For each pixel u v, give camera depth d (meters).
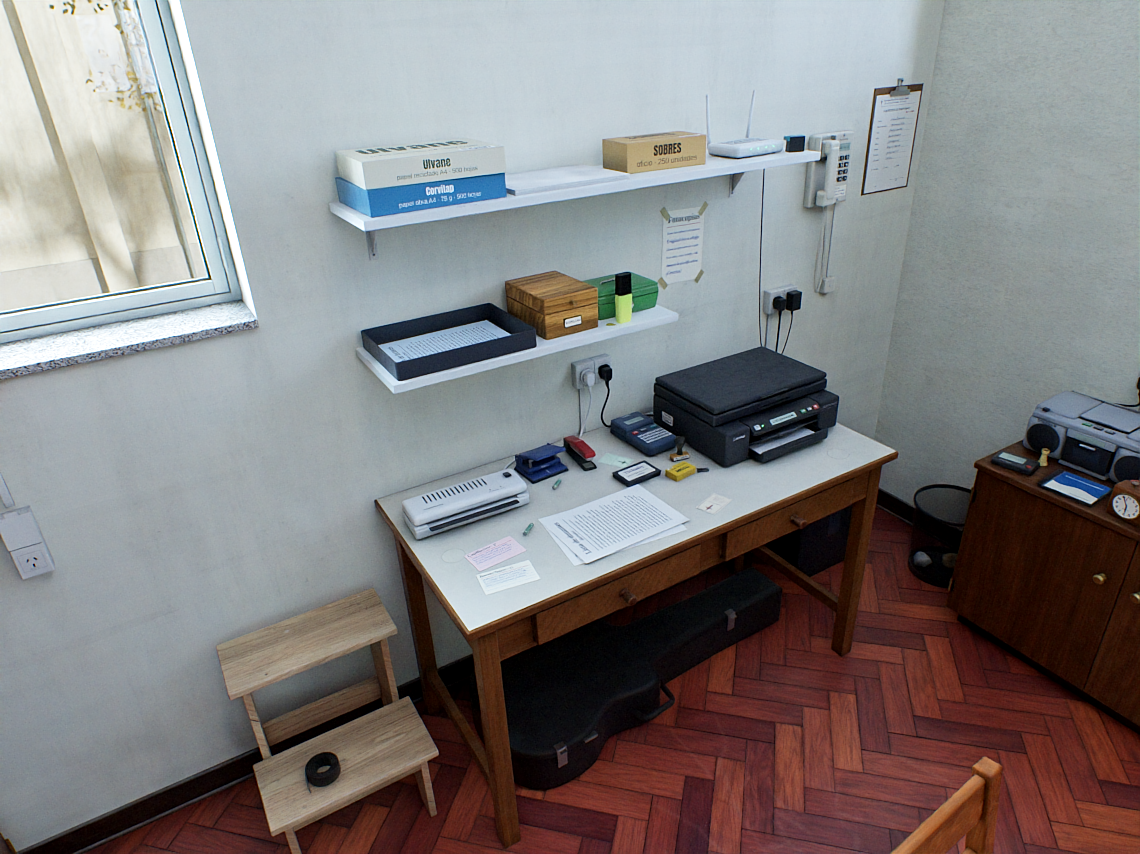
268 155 1.564
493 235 1.890
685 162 1.883
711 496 1.927
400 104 1.659
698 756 2.114
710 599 2.465
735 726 2.200
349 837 1.941
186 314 1.708
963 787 1.025
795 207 2.385
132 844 1.948
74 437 1.576
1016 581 2.258
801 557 2.695
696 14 1.949
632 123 1.973
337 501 1.946
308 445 1.848
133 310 1.686
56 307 1.613
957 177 2.500
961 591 2.438
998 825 1.898
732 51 2.047
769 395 2.088
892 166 2.536
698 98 2.048
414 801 2.025
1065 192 2.231
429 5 1.614
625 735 2.187
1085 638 2.120
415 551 1.772
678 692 2.321
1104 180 2.135
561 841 1.908
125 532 1.702
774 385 2.131
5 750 1.748
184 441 1.693
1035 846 1.847
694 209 2.180
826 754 2.103
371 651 2.184
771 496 1.917
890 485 3.093
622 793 2.021
